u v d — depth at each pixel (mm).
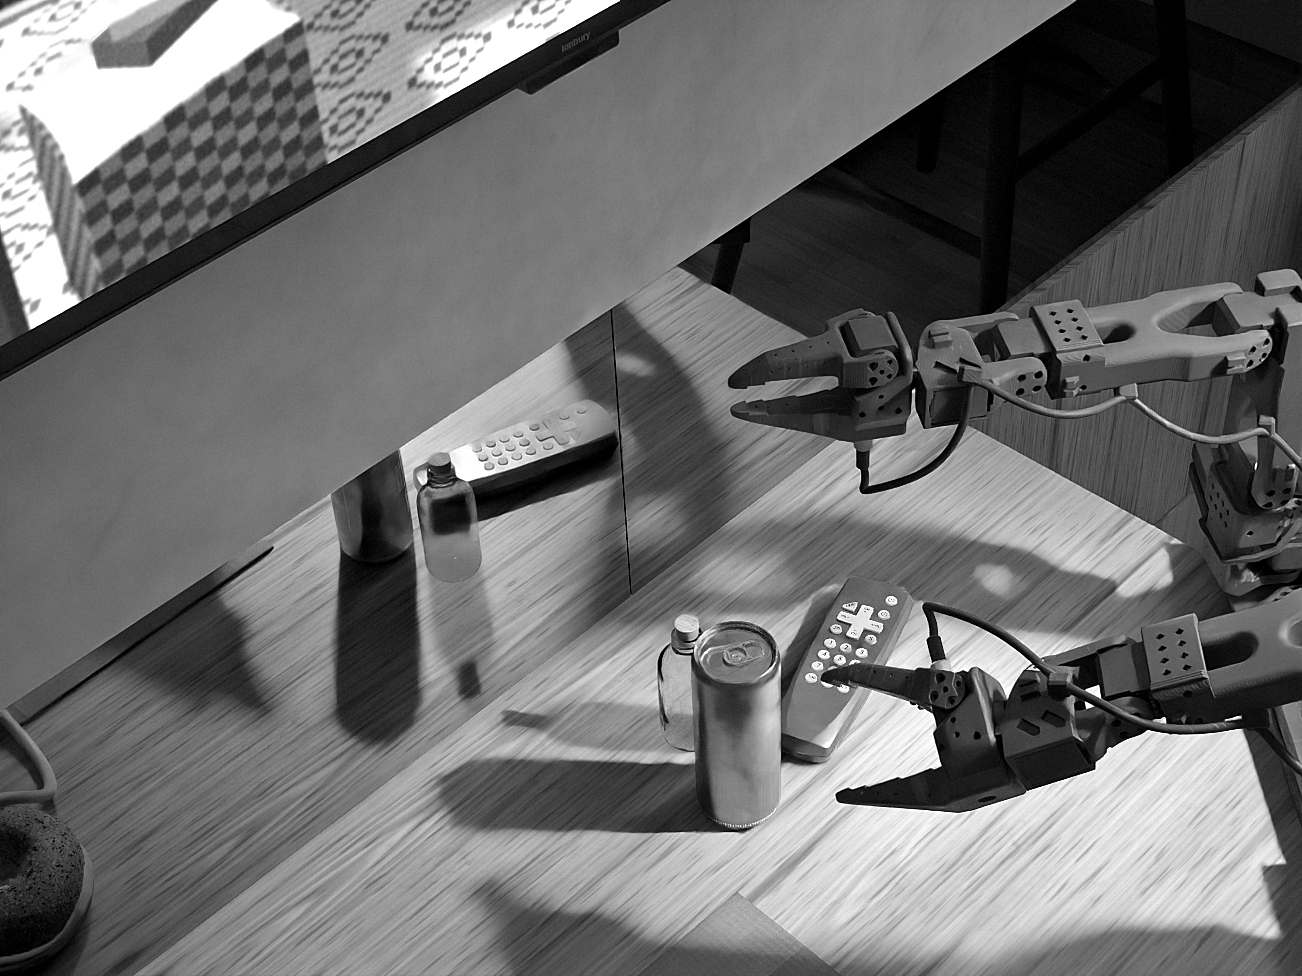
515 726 1399
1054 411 1192
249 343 1024
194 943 1285
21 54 779
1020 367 1201
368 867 1320
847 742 1377
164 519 1037
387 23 903
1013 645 1118
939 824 1326
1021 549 1499
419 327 1108
